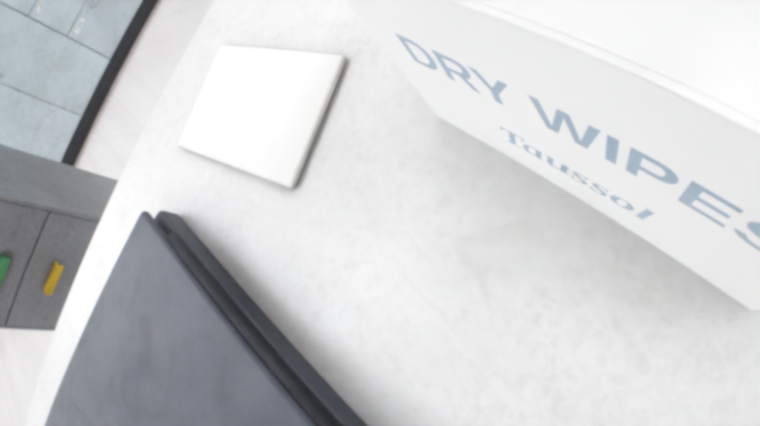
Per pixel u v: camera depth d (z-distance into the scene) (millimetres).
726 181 68
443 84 142
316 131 236
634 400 136
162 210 271
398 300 190
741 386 120
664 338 136
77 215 1264
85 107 2312
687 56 57
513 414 155
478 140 189
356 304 200
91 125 2419
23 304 1246
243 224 250
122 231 318
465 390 166
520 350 160
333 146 230
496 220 176
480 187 183
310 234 223
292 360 194
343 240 212
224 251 253
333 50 248
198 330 208
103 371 244
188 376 204
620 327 144
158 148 319
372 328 193
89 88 2267
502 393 159
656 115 67
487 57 95
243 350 190
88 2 2050
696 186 79
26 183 1205
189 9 2151
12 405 2283
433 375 174
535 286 163
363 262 203
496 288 170
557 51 71
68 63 2114
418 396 175
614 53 63
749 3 53
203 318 208
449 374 171
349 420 175
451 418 166
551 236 164
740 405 119
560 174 148
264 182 250
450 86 139
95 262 330
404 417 175
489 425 158
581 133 98
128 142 2121
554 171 150
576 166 126
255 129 257
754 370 119
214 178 274
